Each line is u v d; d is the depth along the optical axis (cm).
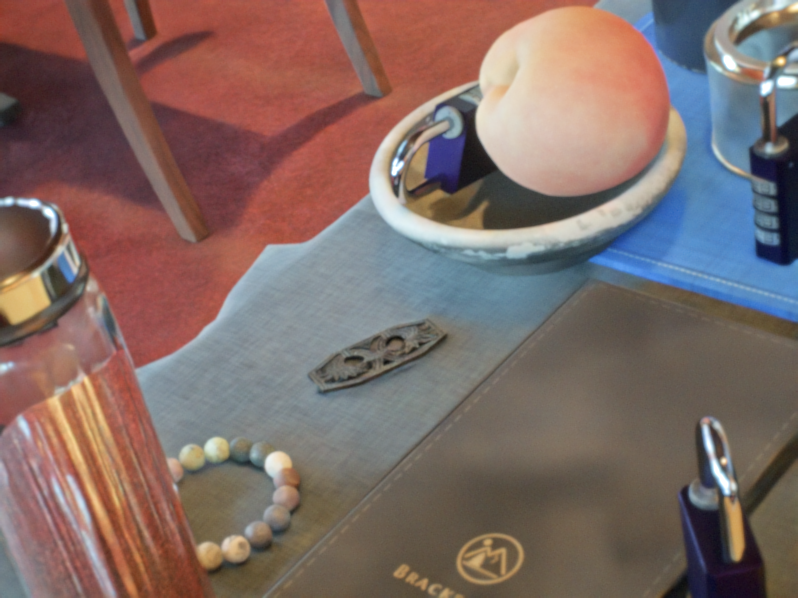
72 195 235.3
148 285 212.5
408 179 73.1
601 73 63.6
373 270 72.7
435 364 66.5
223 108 248.1
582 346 63.6
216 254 215.4
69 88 263.6
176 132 244.8
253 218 220.9
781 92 68.3
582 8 66.1
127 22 280.0
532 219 70.1
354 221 76.3
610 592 53.0
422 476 59.3
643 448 58.3
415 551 56.2
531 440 59.7
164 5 282.8
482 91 68.0
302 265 74.1
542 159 64.4
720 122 72.2
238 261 213.1
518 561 54.9
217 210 224.4
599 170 64.8
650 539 54.6
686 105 78.3
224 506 61.9
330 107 242.0
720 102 71.4
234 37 267.4
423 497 58.3
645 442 58.5
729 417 58.7
